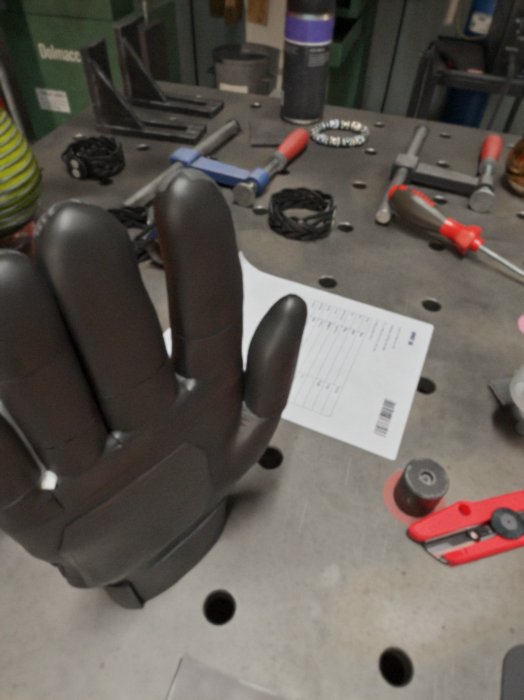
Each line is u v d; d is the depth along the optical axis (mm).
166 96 732
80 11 1559
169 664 239
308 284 448
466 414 352
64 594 260
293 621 255
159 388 159
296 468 318
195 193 128
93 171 557
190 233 133
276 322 186
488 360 390
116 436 161
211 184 132
